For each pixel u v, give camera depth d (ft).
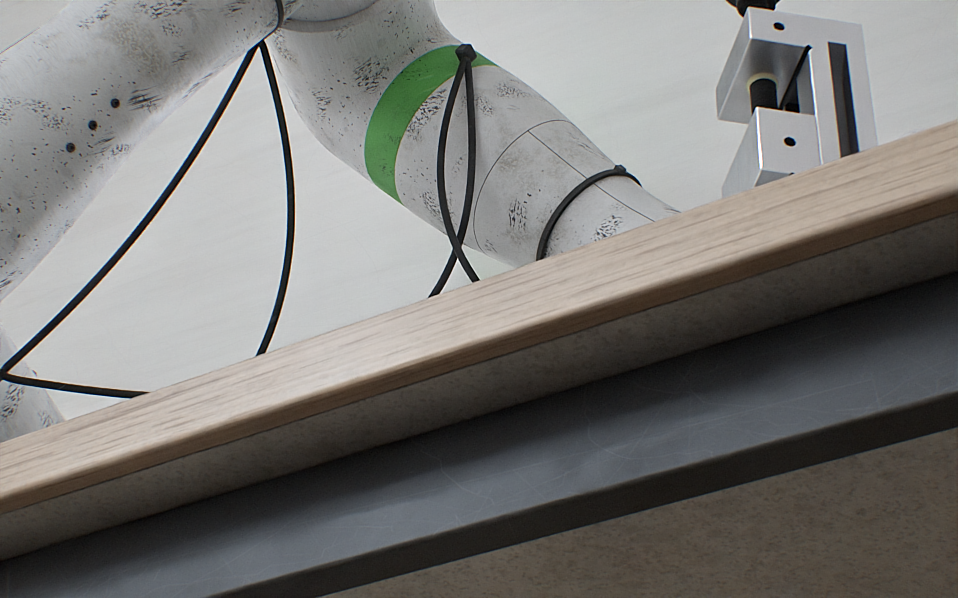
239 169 5.245
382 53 4.217
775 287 2.067
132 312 5.347
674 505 2.443
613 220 3.920
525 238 4.033
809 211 2.010
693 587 2.617
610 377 2.206
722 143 4.540
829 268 2.037
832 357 2.049
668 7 4.673
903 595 2.615
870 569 2.560
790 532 2.488
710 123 4.564
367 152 4.299
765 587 2.610
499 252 4.128
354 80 4.253
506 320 2.162
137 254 5.374
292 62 4.262
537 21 4.852
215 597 2.350
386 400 2.271
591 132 4.720
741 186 2.380
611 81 4.717
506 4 4.907
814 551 2.526
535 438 2.213
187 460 2.396
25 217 3.573
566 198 3.972
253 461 2.392
